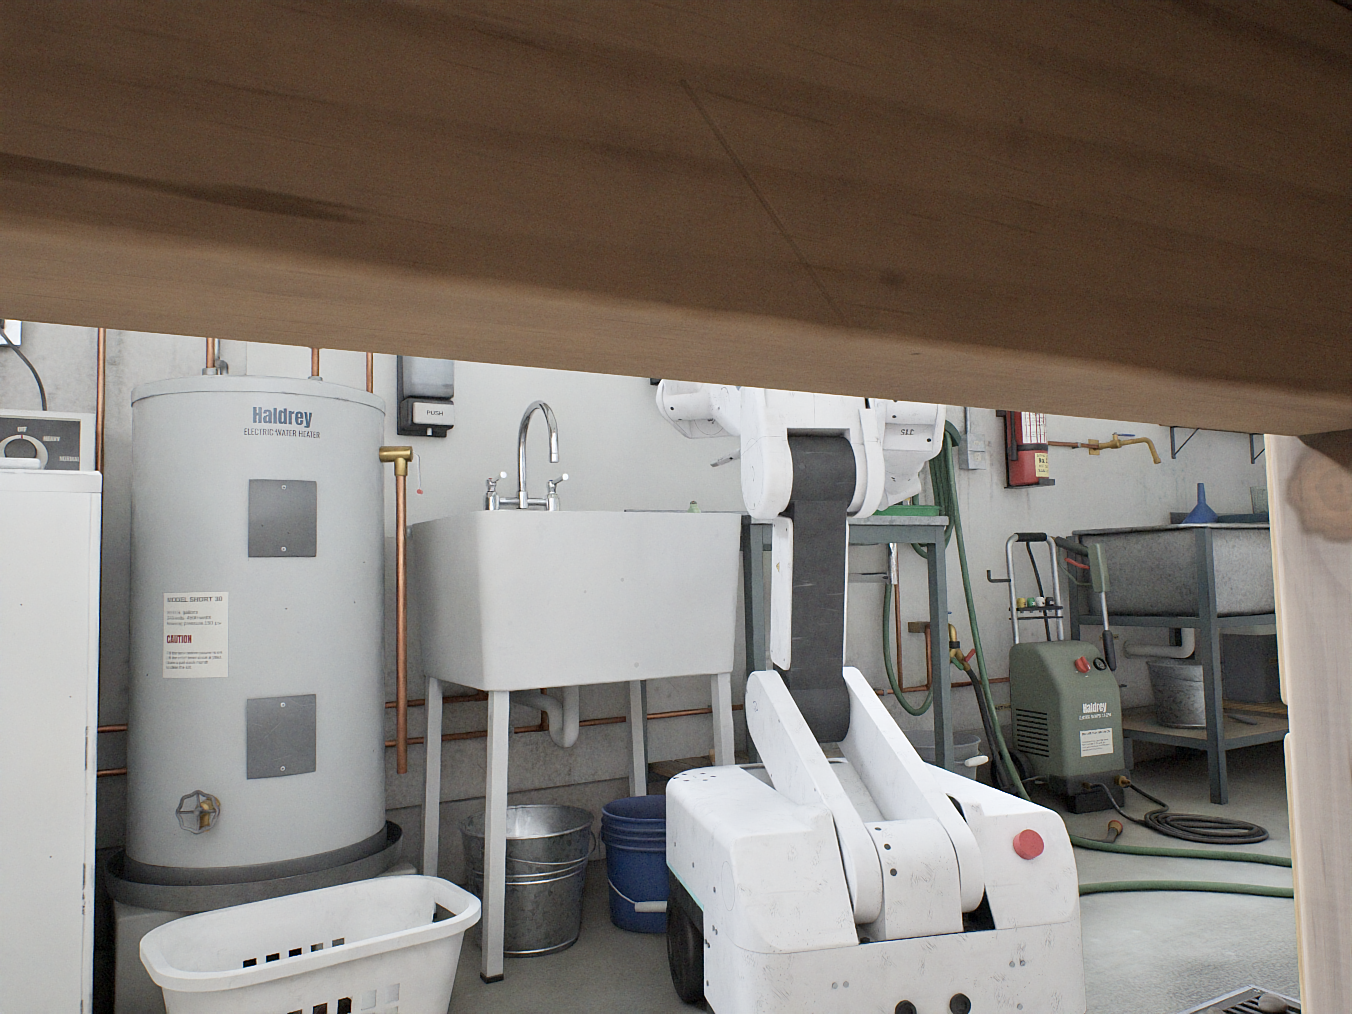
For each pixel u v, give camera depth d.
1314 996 0.259
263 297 0.115
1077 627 3.551
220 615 1.786
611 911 2.162
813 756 1.575
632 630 2.034
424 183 0.112
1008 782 3.180
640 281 0.125
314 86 0.107
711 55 0.133
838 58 0.145
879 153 0.147
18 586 1.440
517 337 0.137
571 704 2.218
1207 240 0.188
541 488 2.665
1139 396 0.196
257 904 1.583
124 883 1.761
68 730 1.458
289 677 1.817
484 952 1.871
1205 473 4.182
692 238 0.130
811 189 0.140
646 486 2.826
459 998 1.790
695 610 2.110
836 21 0.145
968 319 0.154
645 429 2.838
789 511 1.765
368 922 1.671
